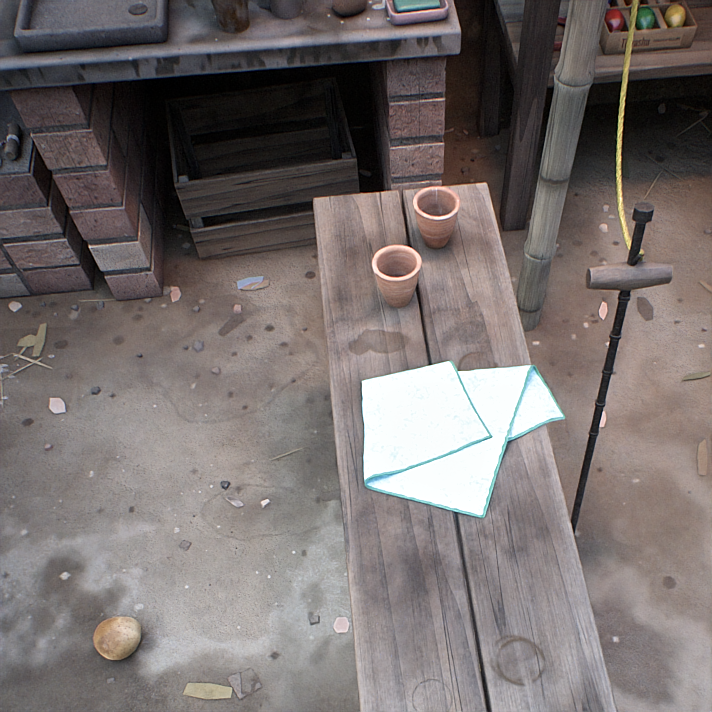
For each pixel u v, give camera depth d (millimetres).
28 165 1365
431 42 1185
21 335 1575
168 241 1697
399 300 982
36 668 1252
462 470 886
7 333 1577
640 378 1521
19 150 1384
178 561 1340
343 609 1298
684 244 1690
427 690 770
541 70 1374
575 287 1632
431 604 812
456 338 979
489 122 1823
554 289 1629
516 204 1641
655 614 1292
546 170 1235
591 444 1157
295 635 1277
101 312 1603
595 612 1294
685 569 1330
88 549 1351
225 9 1135
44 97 1206
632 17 872
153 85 1721
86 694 1232
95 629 1283
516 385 935
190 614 1294
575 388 1510
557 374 1525
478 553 839
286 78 1745
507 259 1670
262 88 1624
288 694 1231
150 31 1140
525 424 915
